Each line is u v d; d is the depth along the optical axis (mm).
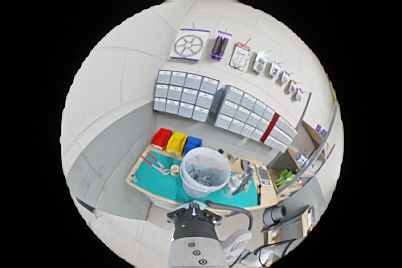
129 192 385
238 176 365
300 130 520
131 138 387
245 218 951
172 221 121
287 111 468
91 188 86
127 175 376
